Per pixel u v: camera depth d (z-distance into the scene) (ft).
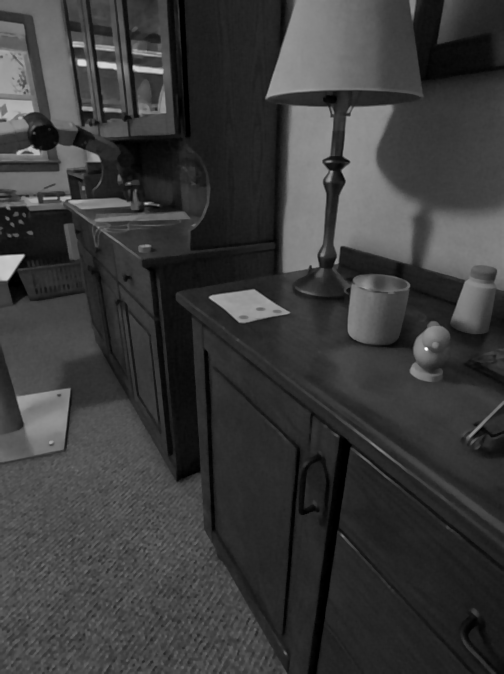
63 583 3.727
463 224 2.595
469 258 2.610
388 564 1.548
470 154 2.464
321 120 3.469
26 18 10.032
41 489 4.738
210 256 3.958
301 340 2.114
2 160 10.763
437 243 2.781
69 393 6.496
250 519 2.703
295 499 2.147
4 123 4.390
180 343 4.187
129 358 5.501
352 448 1.596
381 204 3.117
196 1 3.135
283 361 1.904
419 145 2.739
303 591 2.230
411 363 1.902
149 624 3.417
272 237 4.348
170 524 4.323
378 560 1.596
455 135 2.517
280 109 3.902
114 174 7.288
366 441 1.412
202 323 2.688
